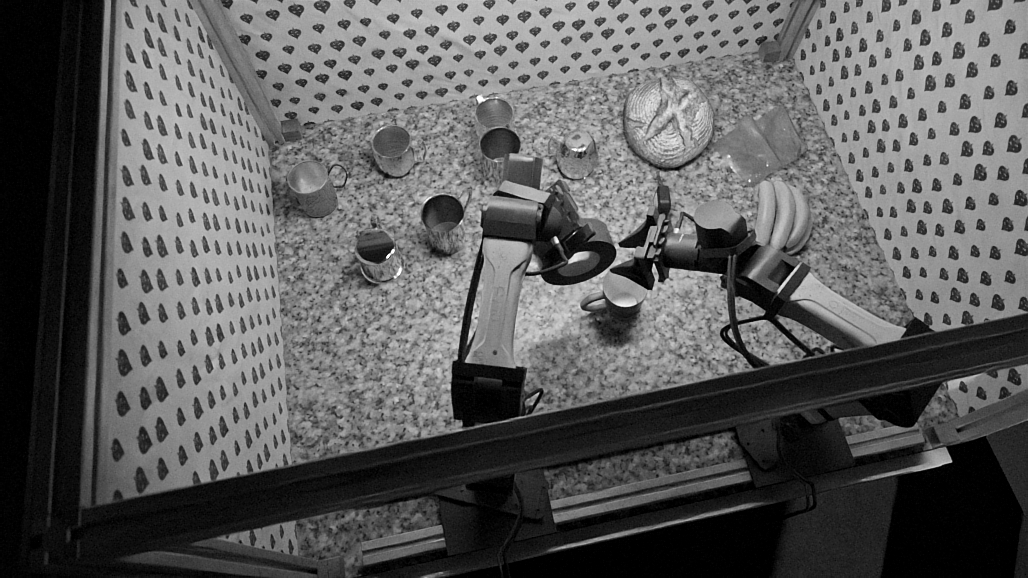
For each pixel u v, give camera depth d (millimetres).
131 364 802
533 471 1316
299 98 1602
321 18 1413
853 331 968
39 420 616
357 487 594
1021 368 1226
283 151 1660
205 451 964
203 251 1100
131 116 928
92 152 731
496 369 903
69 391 636
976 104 1215
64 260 680
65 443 617
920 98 1350
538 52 1629
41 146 1682
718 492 1347
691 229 1582
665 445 1383
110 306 697
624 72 1757
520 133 1686
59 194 710
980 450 2158
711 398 637
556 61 1669
